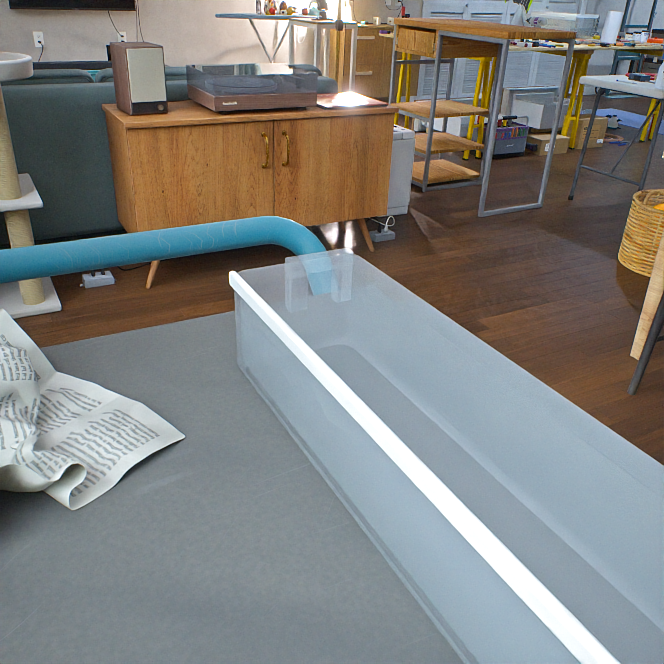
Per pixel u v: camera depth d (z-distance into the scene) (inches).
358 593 10.13
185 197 104.03
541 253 131.86
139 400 14.42
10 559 10.45
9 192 92.97
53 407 13.87
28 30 206.19
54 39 210.58
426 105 170.44
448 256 128.46
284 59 248.92
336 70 154.02
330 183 115.44
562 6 300.44
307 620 9.67
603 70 328.01
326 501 11.88
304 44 250.03
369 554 10.83
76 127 107.72
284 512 11.59
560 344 98.71
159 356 16.09
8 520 11.18
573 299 113.08
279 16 222.88
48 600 9.80
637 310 110.20
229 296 108.85
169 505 11.64
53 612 9.63
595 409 83.87
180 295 108.47
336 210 118.50
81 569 10.33
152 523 11.24
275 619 9.67
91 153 110.55
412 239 136.08
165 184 101.59
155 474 12.33
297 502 11.83
